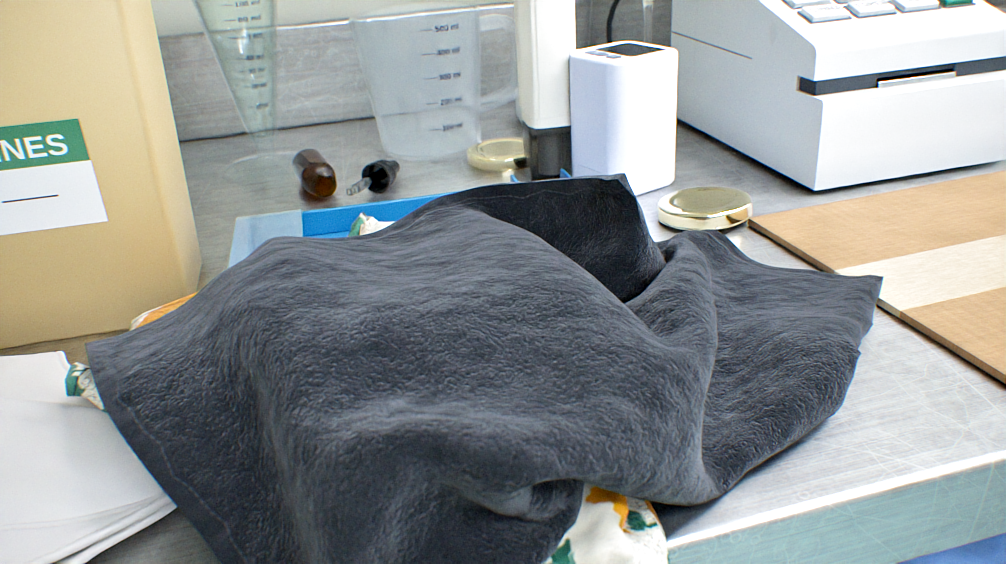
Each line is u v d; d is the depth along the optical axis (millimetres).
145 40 408
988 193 518
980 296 401
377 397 261
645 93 532
